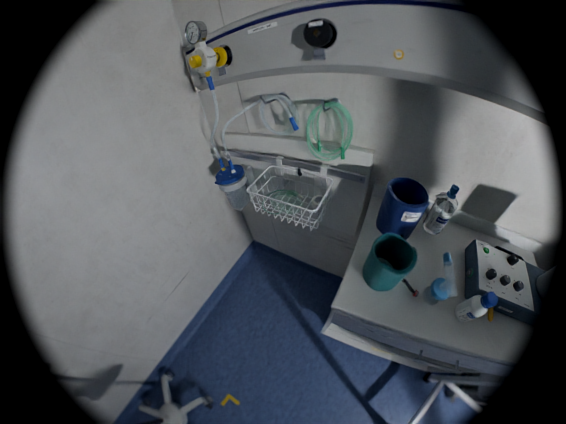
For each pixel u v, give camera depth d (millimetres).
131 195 559
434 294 284
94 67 280
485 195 331
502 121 205
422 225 462
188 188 800
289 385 774
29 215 236
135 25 308
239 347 969
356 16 204
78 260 400
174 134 644
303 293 1193
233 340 1005
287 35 291
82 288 415
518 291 193
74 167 342
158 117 553
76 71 240
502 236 335
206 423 603
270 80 482
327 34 239
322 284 1218
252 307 1164
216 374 840
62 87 227
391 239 361
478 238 379
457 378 401
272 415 648
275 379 808
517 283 197
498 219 332
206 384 790
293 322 1058
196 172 813
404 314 311
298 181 644
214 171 912
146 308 706
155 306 757
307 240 1031
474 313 216
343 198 639
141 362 682
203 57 328
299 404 684
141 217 620
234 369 865
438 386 465
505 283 215
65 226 348
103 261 493
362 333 417
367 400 631
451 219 440
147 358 721
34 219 251
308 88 448
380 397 624
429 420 434
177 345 939
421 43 183
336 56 285
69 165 326
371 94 372
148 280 702
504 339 179
